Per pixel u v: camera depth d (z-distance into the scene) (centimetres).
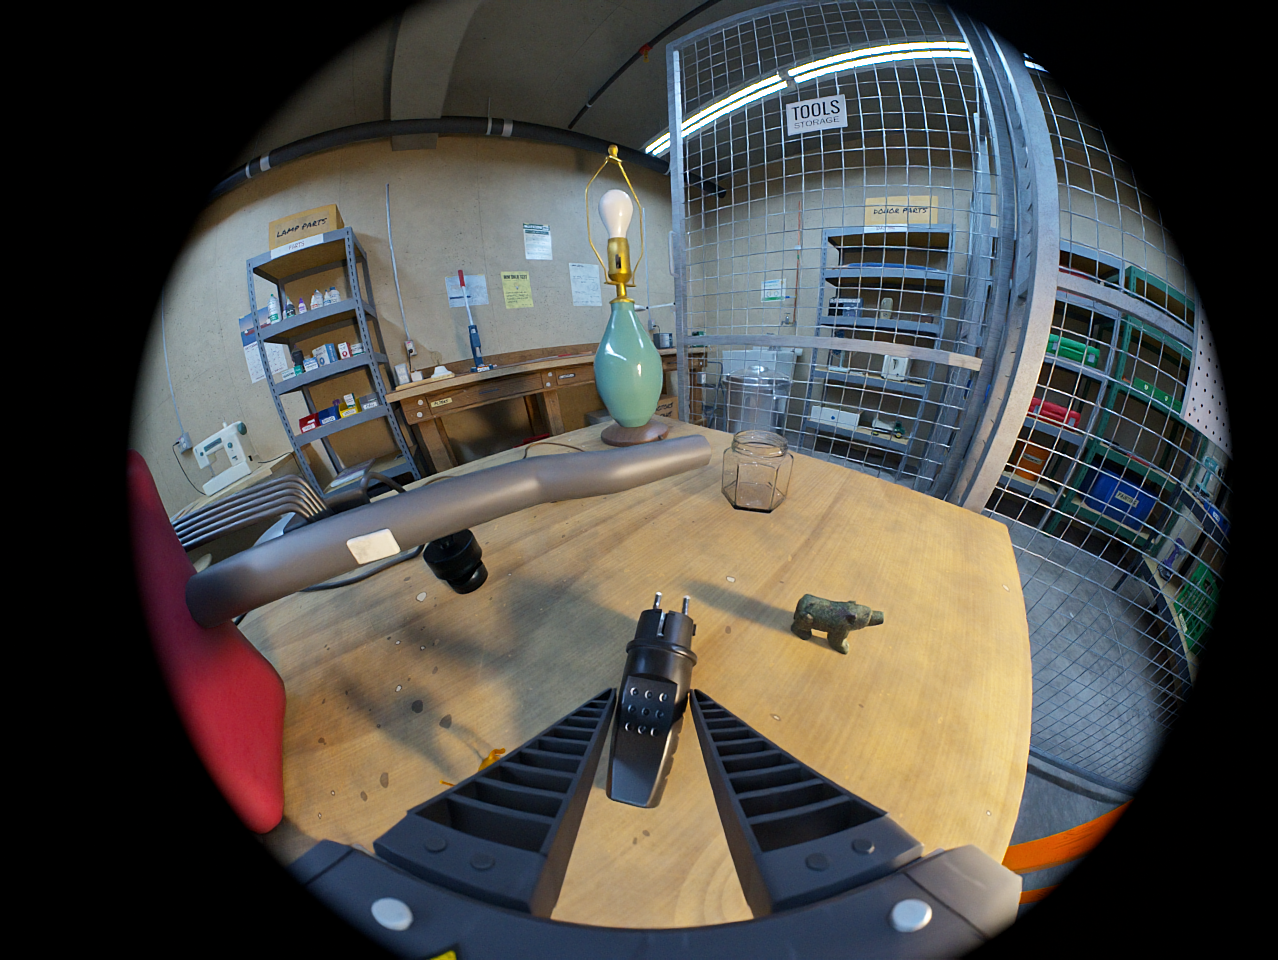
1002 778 5.7
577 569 22.5
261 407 72.4
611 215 32.7
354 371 112.7
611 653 15.9
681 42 30.7
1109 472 69.4
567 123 114.6
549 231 162.2
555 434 169.3
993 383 39.1
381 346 120.1
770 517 28.4
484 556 23.8
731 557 23.4
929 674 12.5
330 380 103.6
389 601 17.9
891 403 201.9
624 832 7.6
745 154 165.8
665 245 232.5
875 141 111.2
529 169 129.3
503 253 149.3
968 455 47.3
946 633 14.5
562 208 159.4
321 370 79.0
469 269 139.4
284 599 14.7
